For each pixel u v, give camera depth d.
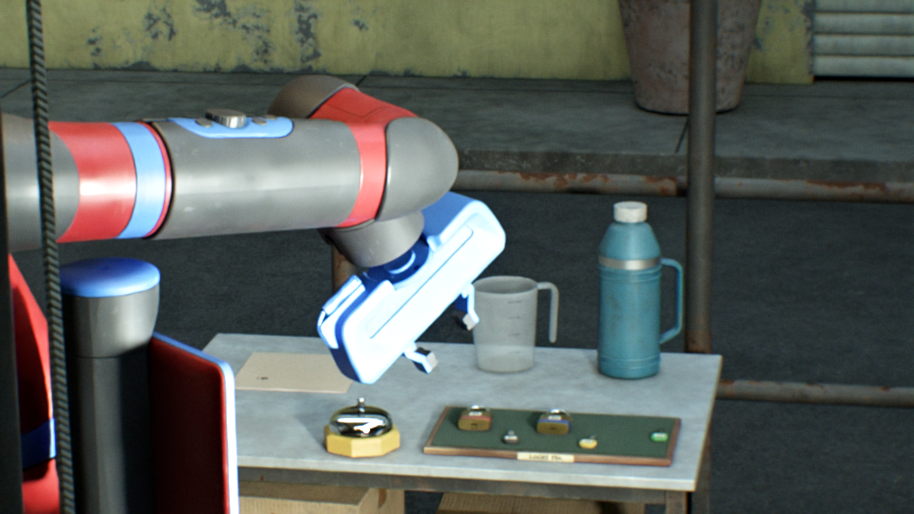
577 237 7.178
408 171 1.996
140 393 1.850
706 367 4.187
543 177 4.460
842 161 7.511
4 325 0.949
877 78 8.656
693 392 4.061
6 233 0.947
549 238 7.174
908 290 6.582
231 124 1.904
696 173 4.286
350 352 2.206
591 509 4.108
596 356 4.258
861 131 7.850
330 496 3.969
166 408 1.844
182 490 1.847
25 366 1.999
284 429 3.927
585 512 4.095
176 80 8.886
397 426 3.929
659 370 4.176
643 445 3.780
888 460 5.335
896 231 7.168
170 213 1.858
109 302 1.821
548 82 8.710
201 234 1.904
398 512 4.194
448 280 2.258
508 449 3.780
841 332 6.233
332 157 1.943
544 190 4.463
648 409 3.983
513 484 3.749
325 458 3.793
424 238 2.246
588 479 3.703
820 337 6.197
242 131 1.904
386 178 1.981
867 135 7.793
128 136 1.846
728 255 6.955
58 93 8.704
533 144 7.769
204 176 1.866
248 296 6.659
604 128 7.971
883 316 6.359
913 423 5.561
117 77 8.963
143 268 1.852
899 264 6.829
